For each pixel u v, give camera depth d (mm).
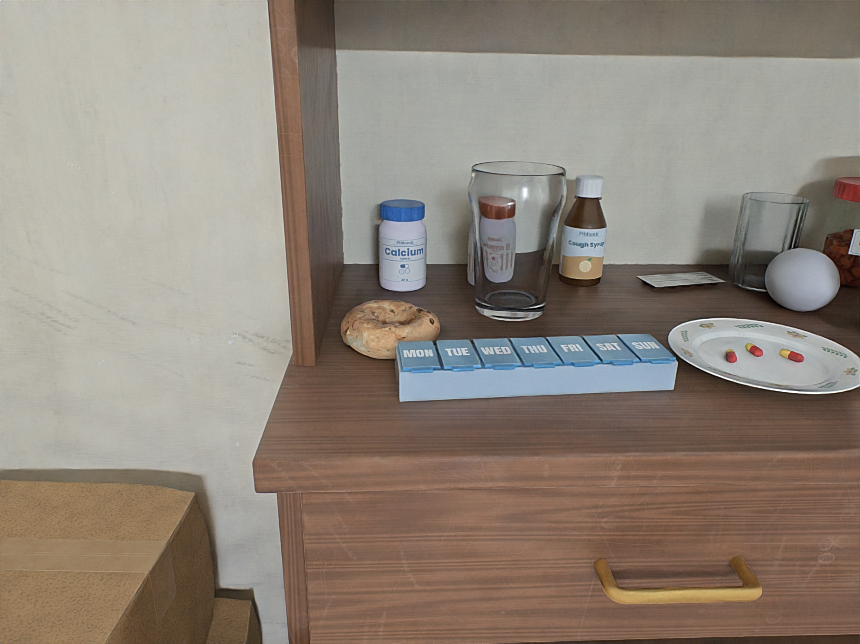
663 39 728
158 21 709
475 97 739
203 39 717
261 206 788
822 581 485
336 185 712
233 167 769
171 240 796
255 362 863
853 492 456
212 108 744
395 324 547
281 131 460
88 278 808
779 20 728
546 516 449
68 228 784
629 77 741
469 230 720
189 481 924
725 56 739
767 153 782
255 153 765
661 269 805
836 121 773
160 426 889
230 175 772
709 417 464
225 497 937
